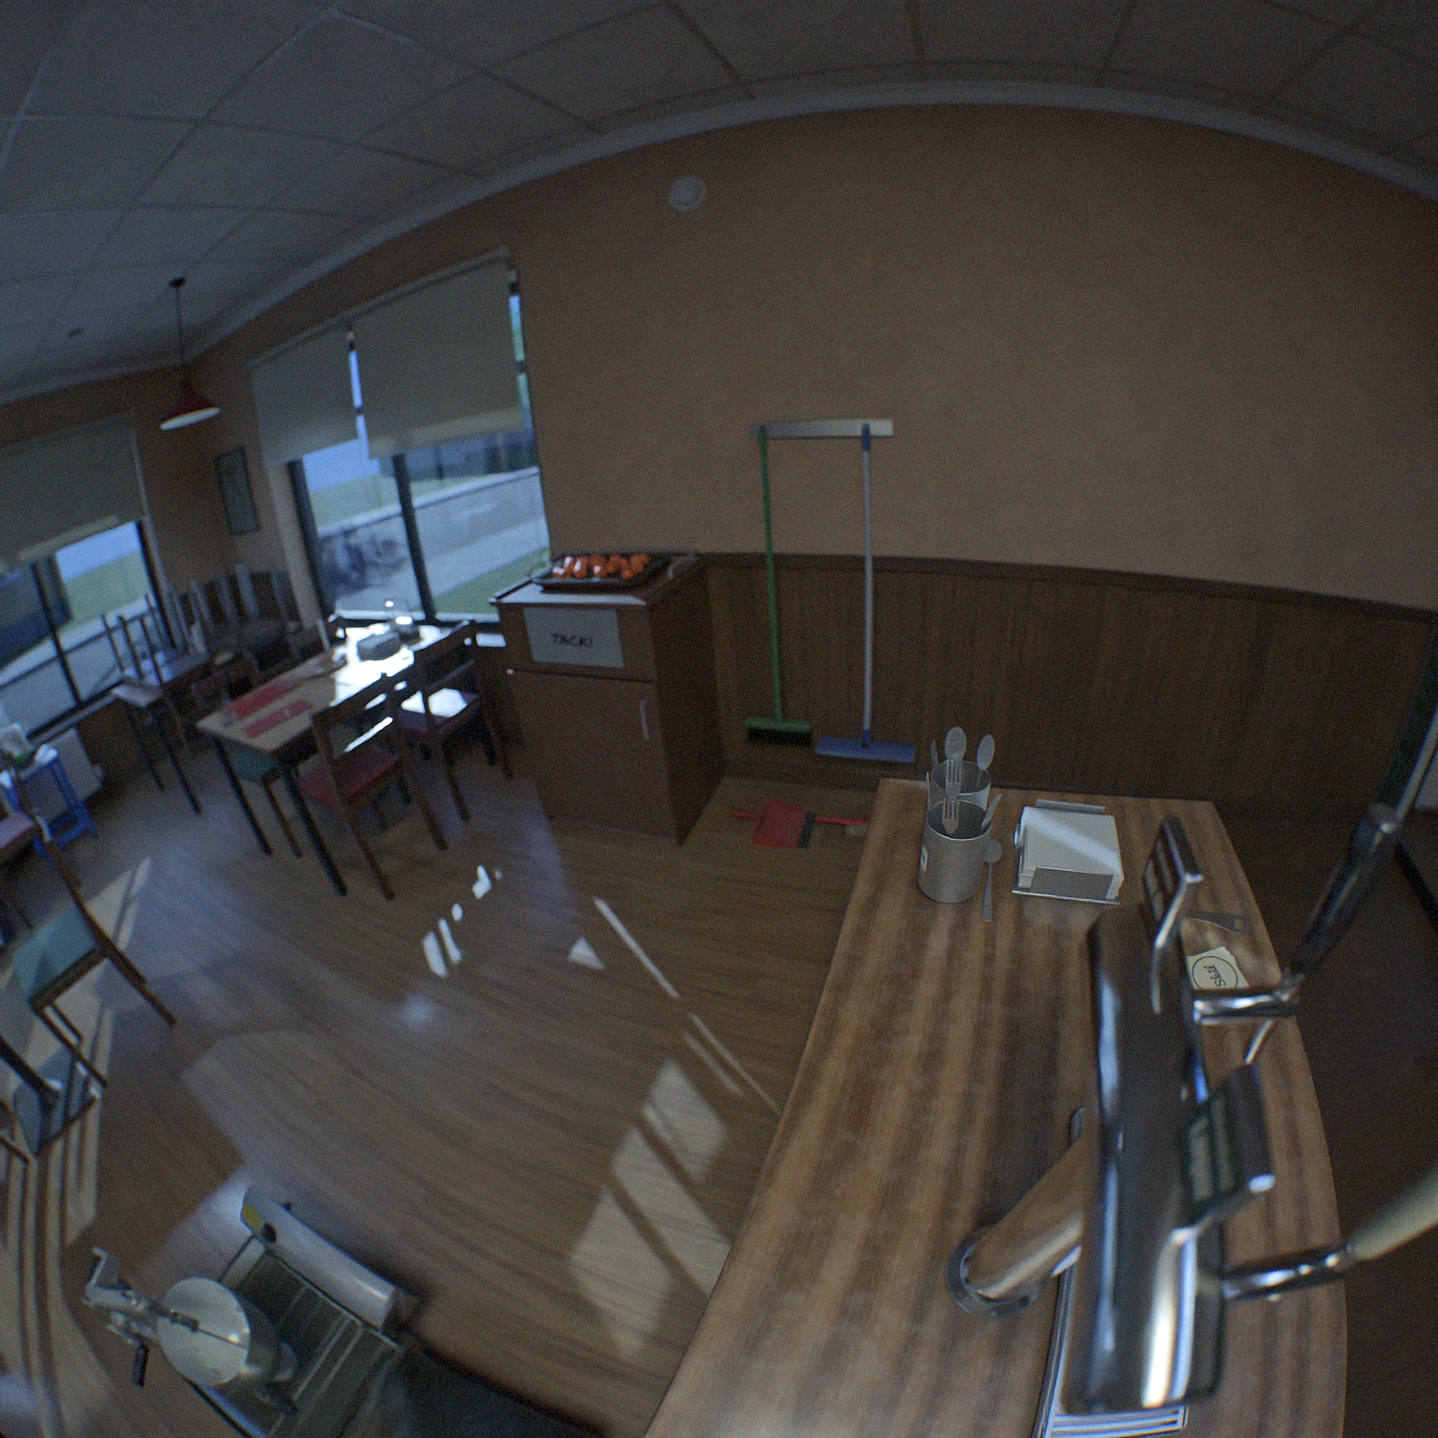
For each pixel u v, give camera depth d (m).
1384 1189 0.569
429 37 0.919
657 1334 0.822
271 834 2.597
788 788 2.780
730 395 2.192
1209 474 1.693
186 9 0.418
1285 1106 0.423
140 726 2.913
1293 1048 0.488
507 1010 1.734
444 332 2.404
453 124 1.458
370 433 2.769
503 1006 1.748
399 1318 0.681
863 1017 0.719
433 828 2.445
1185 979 0.294
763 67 1.357
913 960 0.795
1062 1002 0.679
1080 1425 0.185
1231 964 0.641
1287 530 1.636
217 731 2.047
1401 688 1.596
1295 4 0.389
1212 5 0.560
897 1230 0.448
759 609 2.520
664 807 2.377
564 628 2.211
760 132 1.697
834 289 1.901
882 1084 0.622
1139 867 0.874
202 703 2.273
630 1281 0.950
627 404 2.334
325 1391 0.491
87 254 1.168
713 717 2.715
